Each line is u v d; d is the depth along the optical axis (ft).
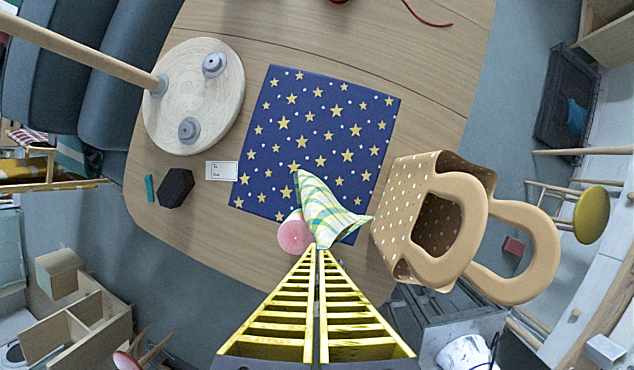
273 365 0.212
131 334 4.558
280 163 1.454
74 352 2.673
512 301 0.490
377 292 1.522
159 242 4.385
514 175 3.493
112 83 1.324
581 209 2.086
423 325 1.801
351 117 1.373
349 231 0.924
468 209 0.484
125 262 4.611
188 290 4.484
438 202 1.186
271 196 1.492
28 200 4.935
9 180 2.183
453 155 0.768
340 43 1.305
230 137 1.462
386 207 1.234
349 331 0.272
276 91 1.391
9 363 3.863
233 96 1.343
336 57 1.323
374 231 1.296
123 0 1.179
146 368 5.252
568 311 1.751
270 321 0.305
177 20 1.364
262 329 0.275
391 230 1.033
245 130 1.446
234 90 1.337
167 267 4.458
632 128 2.123
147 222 1.630
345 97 1.358
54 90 1.084
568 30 2.811
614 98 2.486
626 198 1.441
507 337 3.967
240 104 1.371
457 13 1.177
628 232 1.345
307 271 0.442
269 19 1.316
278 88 1.387
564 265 3.009
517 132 3.368
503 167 3.501
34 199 4.871
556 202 3.438
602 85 2.731
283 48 1.343
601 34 2.096
